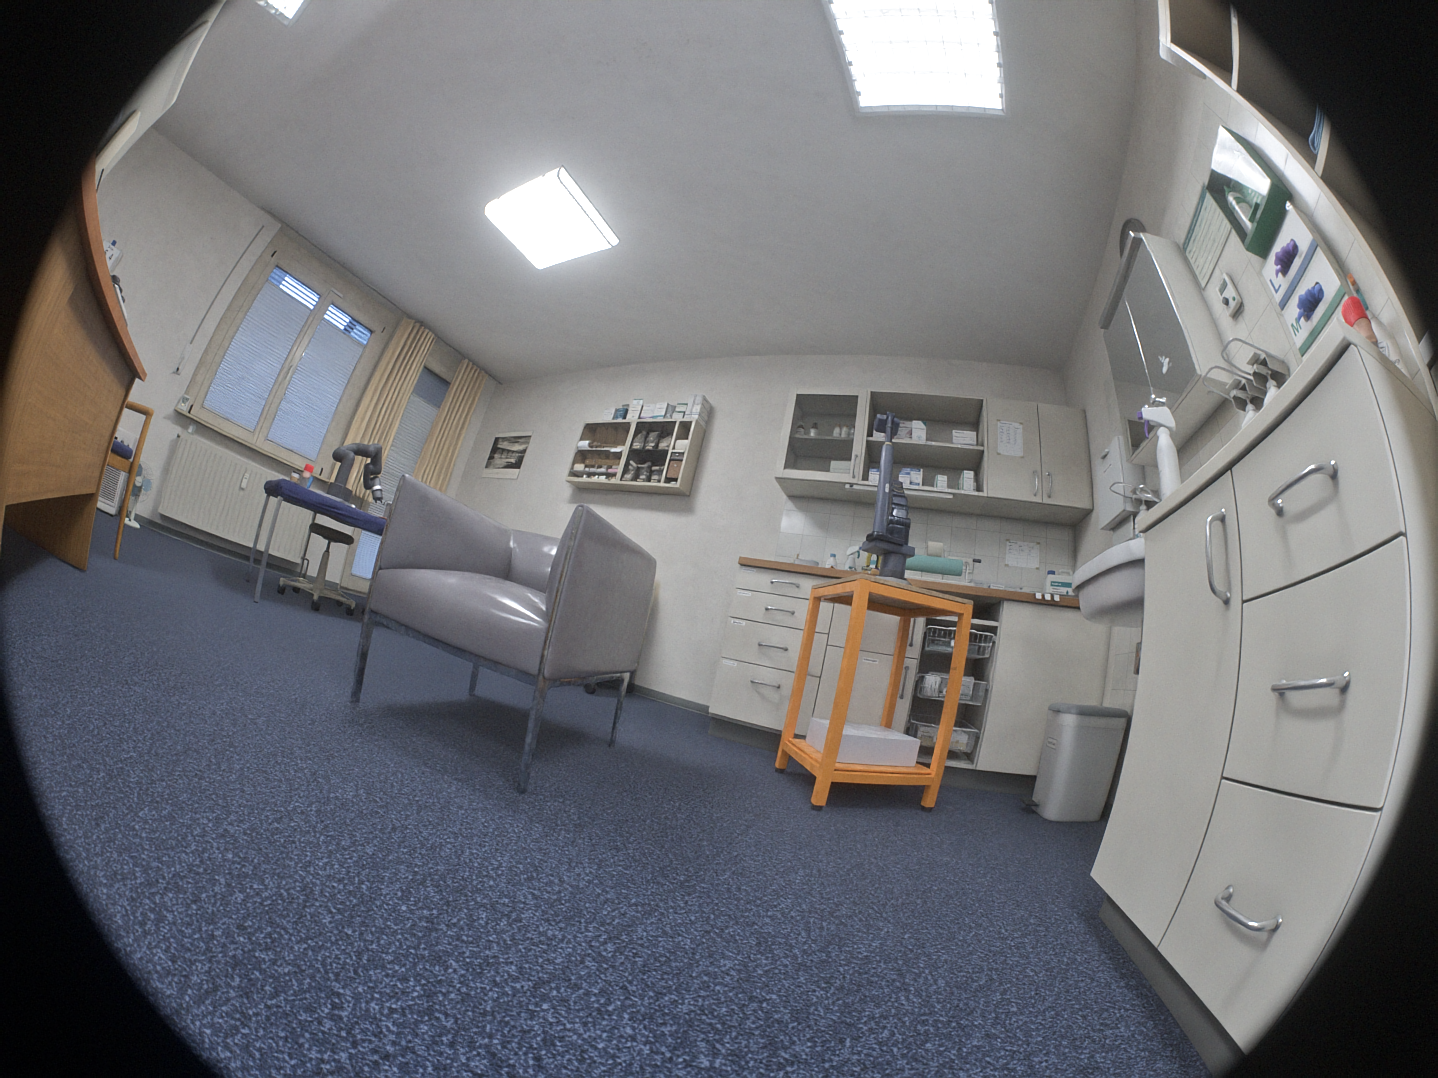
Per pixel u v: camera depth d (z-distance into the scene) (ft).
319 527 6.823
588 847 2.501
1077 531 7.043
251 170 3.862
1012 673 5.510
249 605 4.481
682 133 5.142
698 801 3.901
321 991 0.510
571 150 5.547
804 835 3.427
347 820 1.641
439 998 0.813
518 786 3.025
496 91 4.170
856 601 4.597
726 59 3.758
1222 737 1.039
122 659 1.094
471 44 3.148
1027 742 5.134
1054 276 5.749
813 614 5.871
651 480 10.268
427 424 12.831
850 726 5.190
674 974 1.408
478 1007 0.858
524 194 6.254
